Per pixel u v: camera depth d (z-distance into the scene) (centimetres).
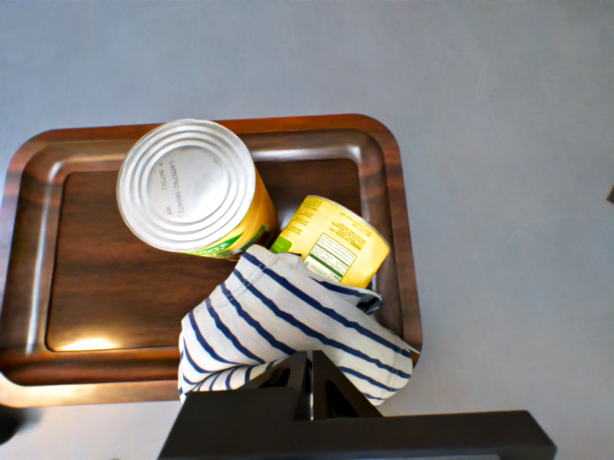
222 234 12.9
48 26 29.3
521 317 23.1
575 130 26.3
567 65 27.6
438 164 25.8
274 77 27.8
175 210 13.1
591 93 27.0
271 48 28.4
